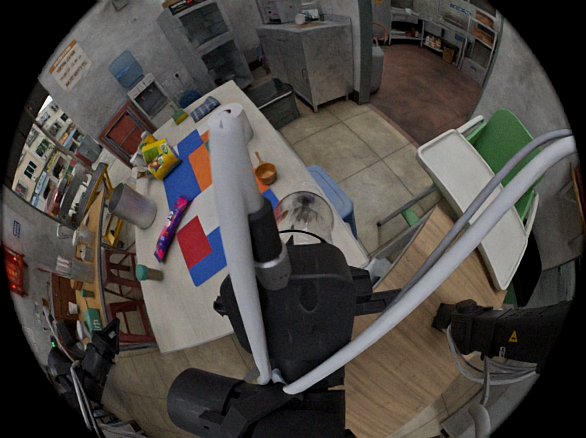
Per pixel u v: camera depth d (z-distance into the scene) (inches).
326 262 2.33
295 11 34.58
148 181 22.35
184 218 17.85
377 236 40.69
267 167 17.11
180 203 17.14
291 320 2.28
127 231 59.60
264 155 18.64
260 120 21.04
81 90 20.46
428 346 9.46
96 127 37.84
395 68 65.42
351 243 13.87
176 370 36.03
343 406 2.76
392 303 2.09
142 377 35.08
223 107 17.57
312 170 29.39
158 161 18.75
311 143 53.89
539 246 11.09
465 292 10.08
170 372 35.83
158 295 15.42
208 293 14.58
